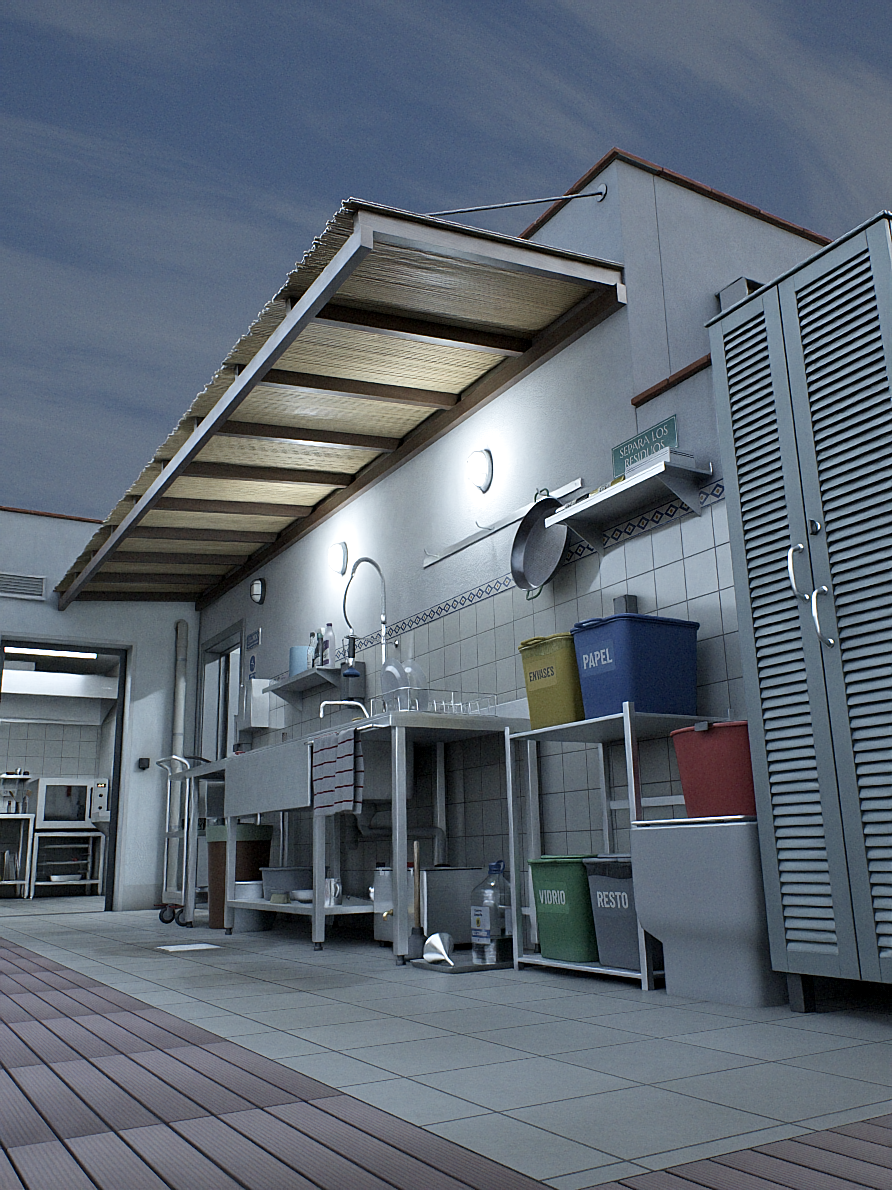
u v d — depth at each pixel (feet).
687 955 8.541
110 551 21.071
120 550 22.882
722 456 8.776
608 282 12.654
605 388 12.866
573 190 13.878
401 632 17.044
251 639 23.773
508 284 12.869
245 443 17.243
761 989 7.933
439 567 16.188
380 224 10.961
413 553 17.038
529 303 13.416
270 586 23.108
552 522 12.274
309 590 20.982
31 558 25.916
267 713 22.209
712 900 8.154
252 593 23.342
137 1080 5.846
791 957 7.572
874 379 7.496
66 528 26.558
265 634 23.050
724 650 10.540
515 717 13.693
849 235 7.805
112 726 38.251
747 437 8.574
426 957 11.287
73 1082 5.842
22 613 25.493
